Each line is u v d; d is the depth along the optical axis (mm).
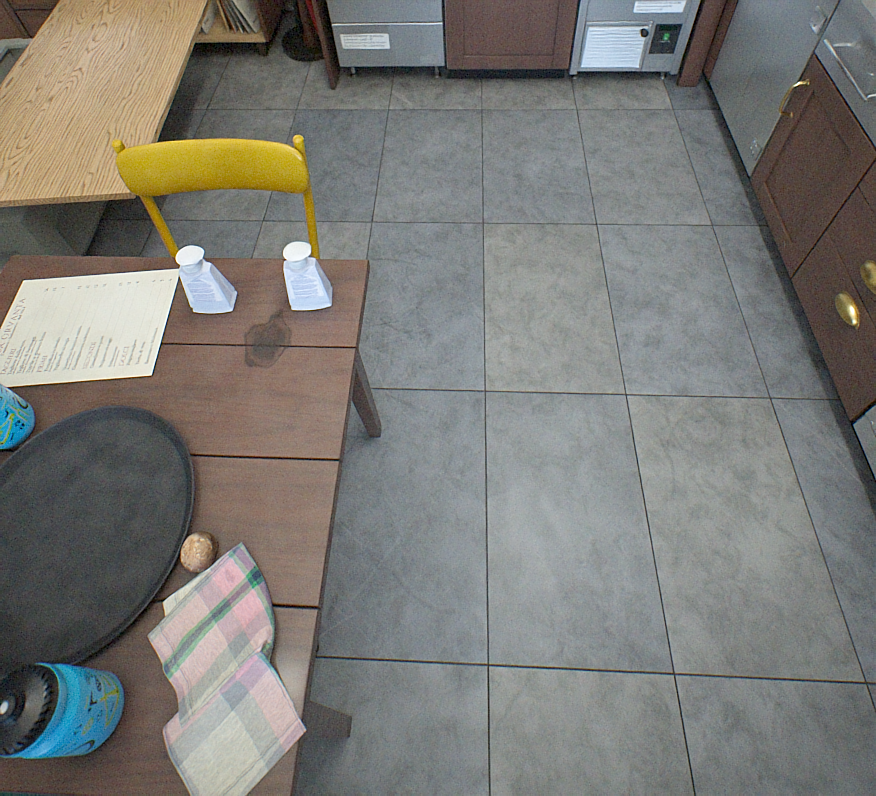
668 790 1185
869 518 1489
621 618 1371
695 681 1294
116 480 906
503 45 2514
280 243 2127
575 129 2470
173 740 700
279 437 945
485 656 1334
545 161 2353
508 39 2491
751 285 1946
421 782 1204
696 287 1948
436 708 1278
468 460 1614
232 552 828
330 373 1014
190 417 972
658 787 1188
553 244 2083
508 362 1798
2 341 1073
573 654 1331
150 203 1428
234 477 908
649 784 1191
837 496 1524
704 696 1277
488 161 2364
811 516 1496
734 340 1820
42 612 797
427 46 2547
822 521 1488
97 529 862
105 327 1085
